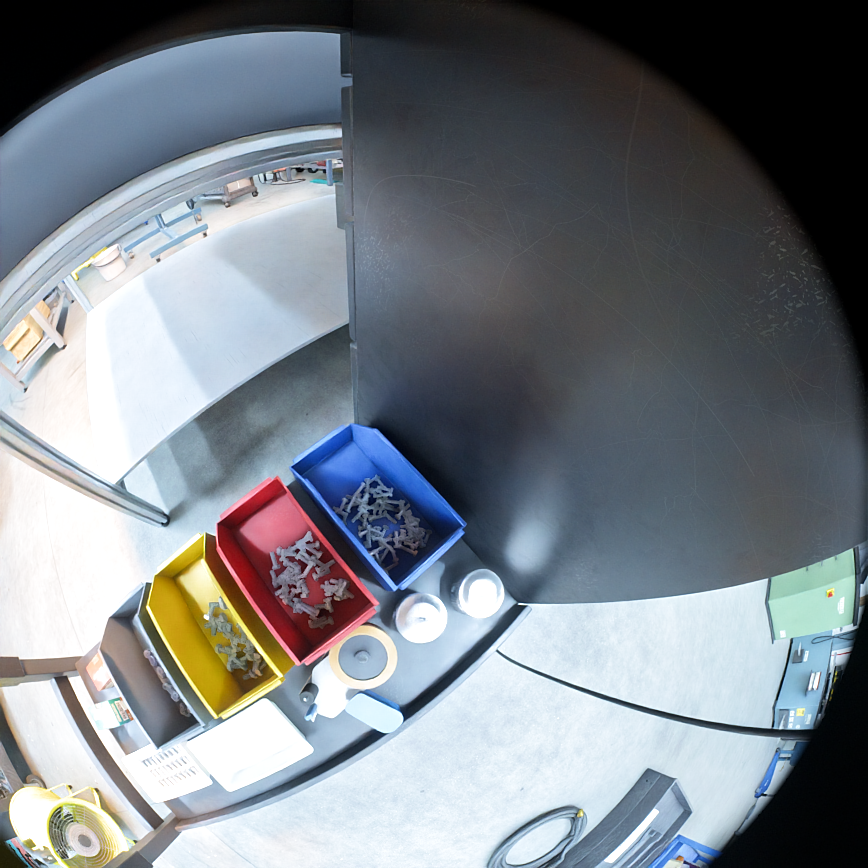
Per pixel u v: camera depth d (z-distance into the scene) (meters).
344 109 0.101
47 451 0.306
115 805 0.303
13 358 1.200
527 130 0.058
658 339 0.095
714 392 0.076
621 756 0.418
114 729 0.334
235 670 0.423
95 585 0.627
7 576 0.578
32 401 0.931
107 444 0.542
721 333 0.055
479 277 0.173
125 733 0.336
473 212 0.133
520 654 0.599
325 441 0.520
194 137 0.123
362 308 0.318
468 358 0.244
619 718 0.484
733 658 0.440
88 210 0.116
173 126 0.093
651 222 0.053
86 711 0.457
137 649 0.404
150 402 0.583
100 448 0.538
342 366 0.902
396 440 0.496
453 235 0.160
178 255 0.918
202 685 0.326
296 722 0.395
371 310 0.307
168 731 0.309
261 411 0.839
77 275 1.550
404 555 0.505
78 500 0.725
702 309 0.059
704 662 0.485
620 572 0.218
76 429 0.836
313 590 0.481
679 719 0.091
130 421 0.564
